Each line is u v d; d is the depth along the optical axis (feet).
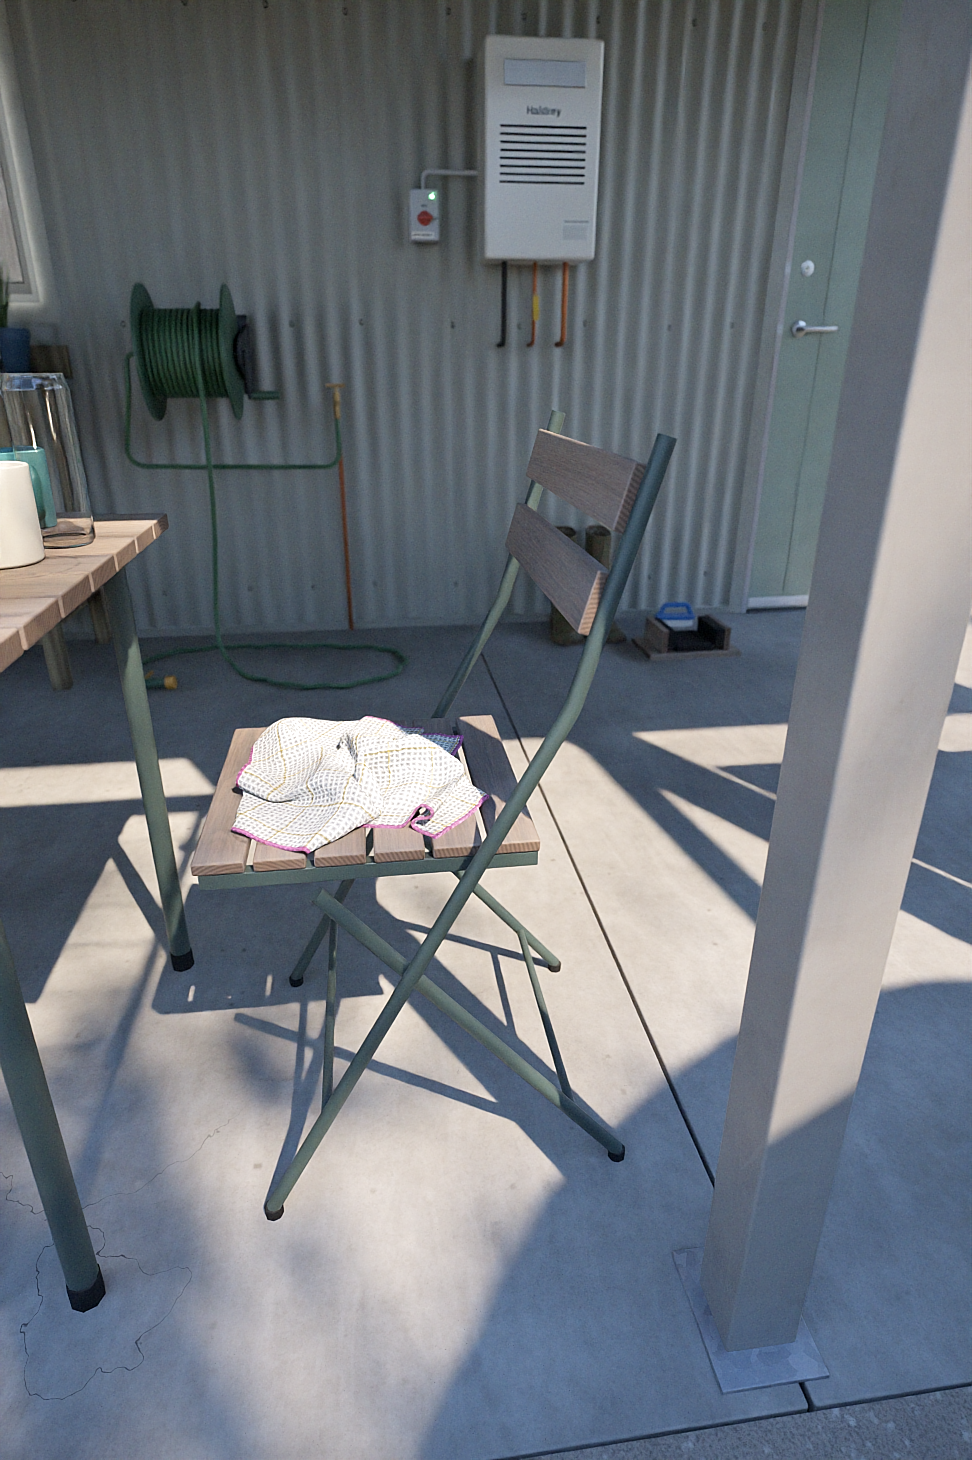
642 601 10.719
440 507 9.919
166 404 8.710
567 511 10.119
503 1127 3.556
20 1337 2.792
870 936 2.088
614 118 8.619
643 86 8.548
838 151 8.974
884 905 2.054
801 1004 2.150
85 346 8.775
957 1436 2.528
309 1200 3.248
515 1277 2.971
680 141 8.764
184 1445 2.511
